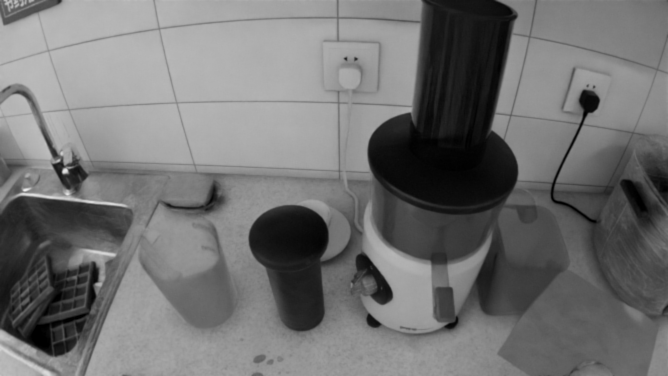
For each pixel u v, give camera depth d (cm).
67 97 64.4
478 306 52.7
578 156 64.4
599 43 48.3
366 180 73.7
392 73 58.0
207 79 61.0
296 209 42.6
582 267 56.3
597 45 48.6
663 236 39.0
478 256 40.1
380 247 41.5
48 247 80.2
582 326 47.8
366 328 51.0
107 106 65.8
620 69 50.4
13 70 59.2
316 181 73.7
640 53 47.3
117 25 53.7
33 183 73.0
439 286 34.1
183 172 76.2
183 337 49.0
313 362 47.1
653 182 41.1
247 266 59.0
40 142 73.9
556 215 65.8
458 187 33.1
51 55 57.2
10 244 68.6
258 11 52.3
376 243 41.9
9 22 49.4
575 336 46.7
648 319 45.5
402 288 42.0
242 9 52.1
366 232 43.7
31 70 59.5
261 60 58.1
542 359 44.9
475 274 42.6
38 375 39.8
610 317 48.1
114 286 54.2
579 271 55.7
